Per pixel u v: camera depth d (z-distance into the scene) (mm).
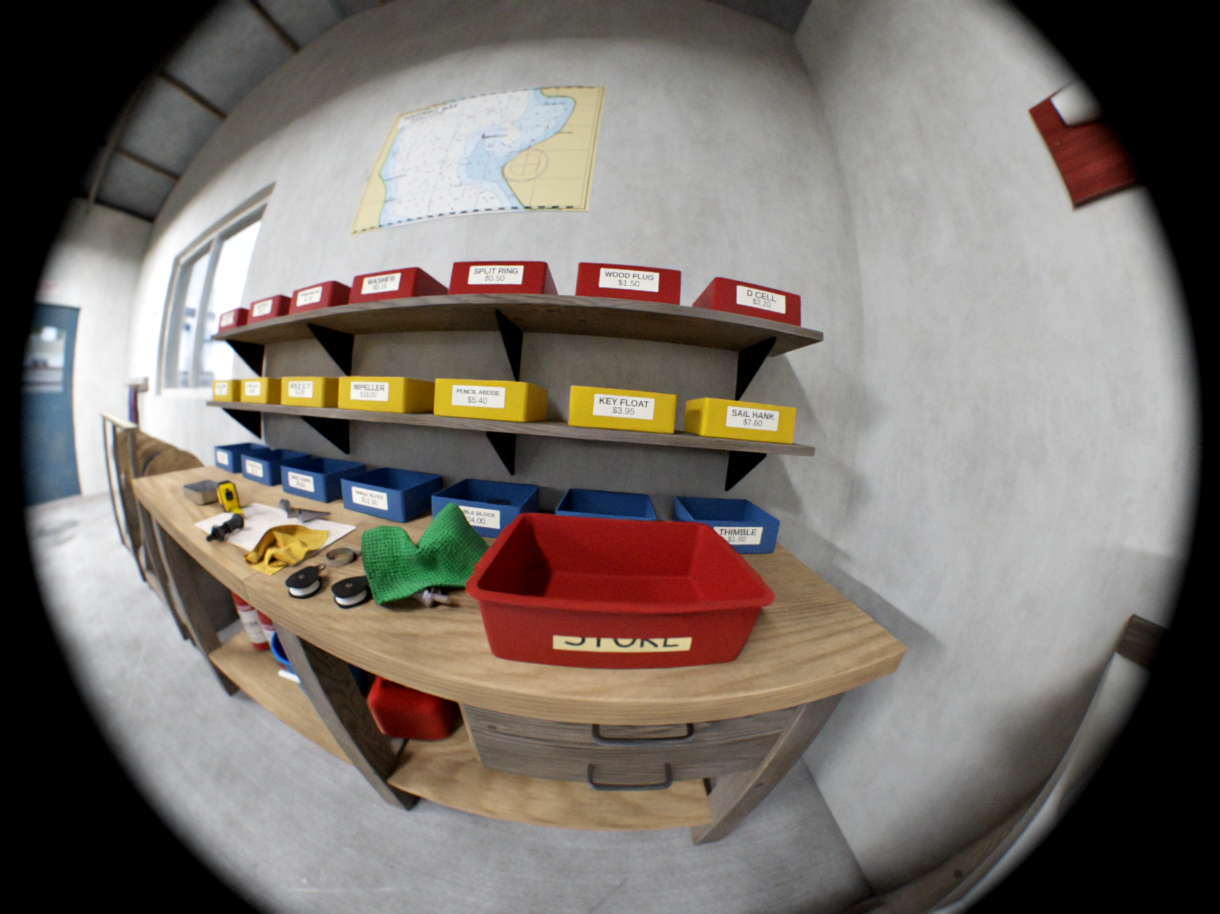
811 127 598
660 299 478
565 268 653
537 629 233
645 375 680
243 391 479
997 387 288
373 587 284
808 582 411
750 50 551
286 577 250
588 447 695
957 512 367
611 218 641
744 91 585
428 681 208
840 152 596
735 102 593
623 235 646
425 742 449
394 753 393
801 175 623
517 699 209
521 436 691
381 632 234
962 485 364
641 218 642
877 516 597
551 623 232
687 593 390
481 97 580
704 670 248
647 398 495
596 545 426
